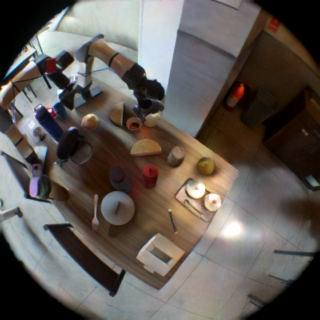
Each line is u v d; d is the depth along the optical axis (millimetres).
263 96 1498
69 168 667
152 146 723
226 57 553
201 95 834
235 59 530
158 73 1494
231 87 1611
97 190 650
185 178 716
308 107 913
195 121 1050
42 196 409
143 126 788
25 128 707
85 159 693
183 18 492
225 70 612
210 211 668
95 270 451
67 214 590
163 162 732
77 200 621
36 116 480
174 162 675
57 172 650
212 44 540
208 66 650
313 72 843
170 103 1056
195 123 1067
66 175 653
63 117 734
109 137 747
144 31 1104
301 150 1271
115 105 787
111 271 542
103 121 775
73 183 645
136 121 755
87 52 440
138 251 578
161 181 699
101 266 520
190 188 639
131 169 703
